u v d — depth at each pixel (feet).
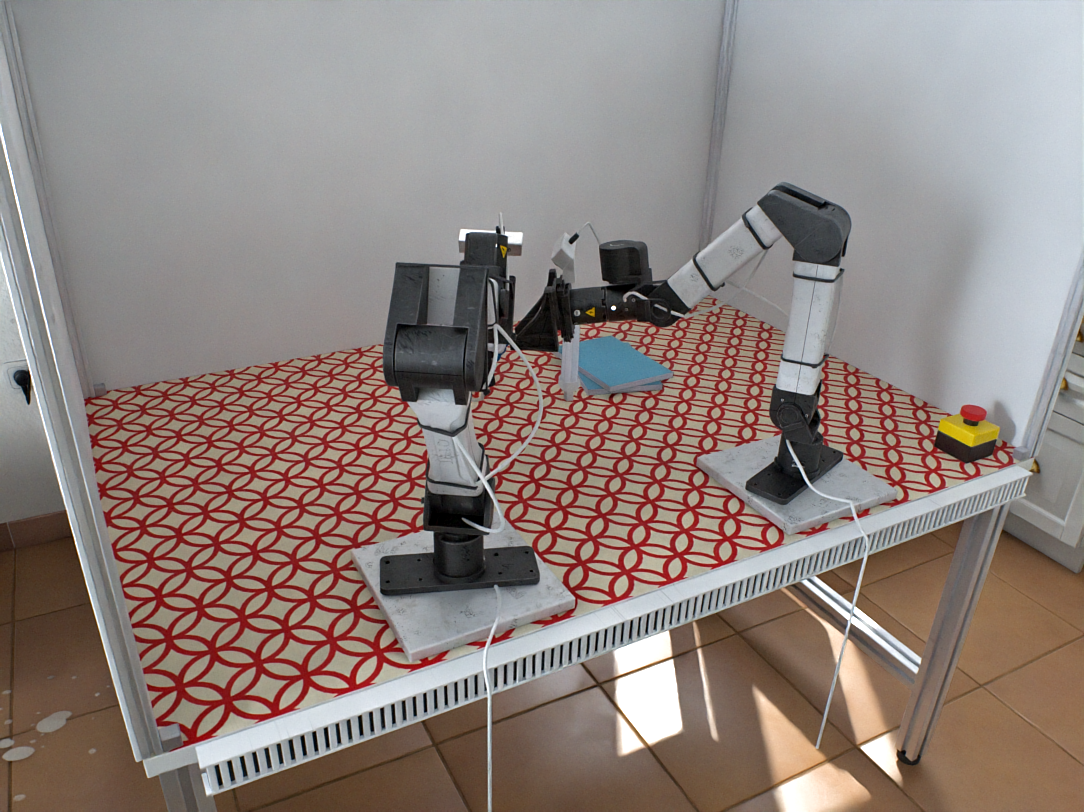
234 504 4.163
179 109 4.769
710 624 7.112
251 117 4.964
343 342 5.830
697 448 4.764
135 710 2.711
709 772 5.780
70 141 4.583
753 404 5.268
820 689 6.480
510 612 3.428
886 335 5.527
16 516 7.679
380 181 5.484
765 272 6.401
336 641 3.337
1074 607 7.386
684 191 6.636
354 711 3.037
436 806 5.496
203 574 3.680
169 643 3.299
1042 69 4.303
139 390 5.242
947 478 4.537
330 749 3.048
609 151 6.177
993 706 6.349
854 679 6.579
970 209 4.823
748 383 5.537
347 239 5.543
